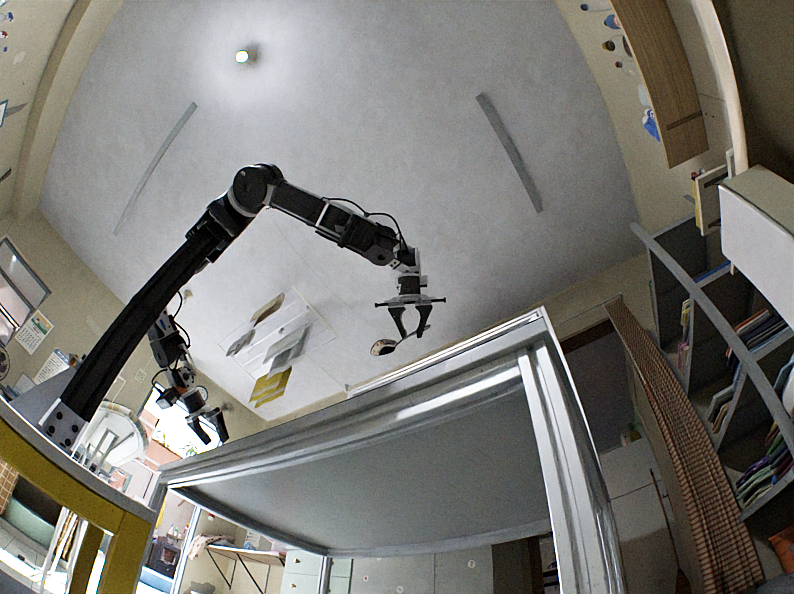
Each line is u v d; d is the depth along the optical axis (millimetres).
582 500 240
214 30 1339
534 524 901
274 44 1456
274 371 2510
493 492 715
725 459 1054
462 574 1191
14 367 1522
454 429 526
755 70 195
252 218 817
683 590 1334
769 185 265
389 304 842
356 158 1957
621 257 2287
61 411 292
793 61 124
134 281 2624
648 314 1891
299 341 2605
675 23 583
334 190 2100
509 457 592
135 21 1155
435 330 2869
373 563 1461
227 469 626
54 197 1945
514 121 1746
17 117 1011
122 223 2185
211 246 686
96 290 2552
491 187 2044
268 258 2458
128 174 1929
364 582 1400
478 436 540
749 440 1001
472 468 624
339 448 509
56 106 1289
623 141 1665
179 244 2369
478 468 624
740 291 944
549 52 1431
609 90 1422
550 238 2247
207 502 942
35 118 1176
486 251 2355
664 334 1619
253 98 1674
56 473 185
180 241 2350
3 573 134
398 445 567
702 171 989
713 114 716
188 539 2447
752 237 302
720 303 995
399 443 562
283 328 2920
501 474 645
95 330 2430
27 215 1859
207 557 2457
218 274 2562
